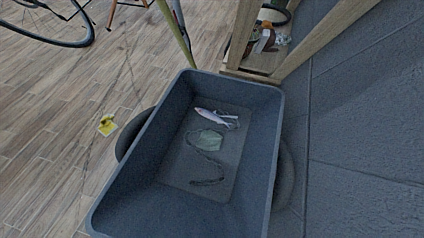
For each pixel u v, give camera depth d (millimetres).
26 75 791
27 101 714
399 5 201
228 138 438
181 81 339
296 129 338
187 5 1163
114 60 858
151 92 755
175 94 331
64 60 850
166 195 320
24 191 534
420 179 123
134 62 854
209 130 413
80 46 858
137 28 1008
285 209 274
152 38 960
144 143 268
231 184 377
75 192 535
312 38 337
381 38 209
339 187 189
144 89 763
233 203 329
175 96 335
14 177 555
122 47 913
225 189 371
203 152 416
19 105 703
